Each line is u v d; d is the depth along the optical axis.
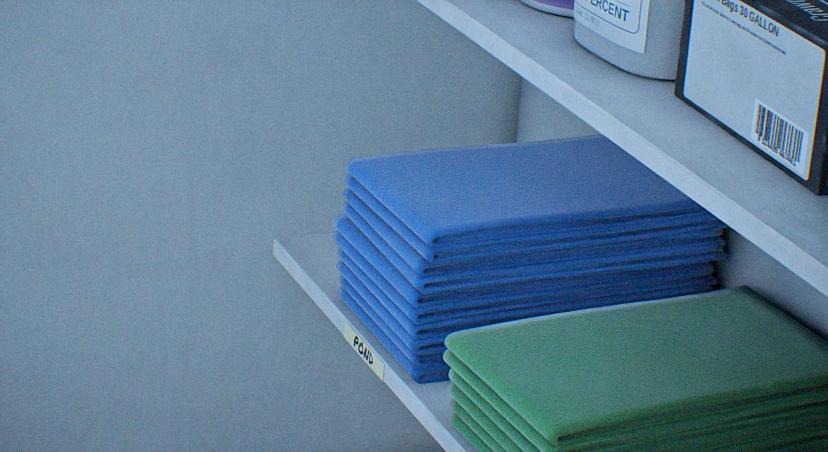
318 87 2.334
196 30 2.255
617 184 2.019
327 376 2.465
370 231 2.003
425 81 2.385
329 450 2.501
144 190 2.293
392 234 1.953
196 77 2.273
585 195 1.987
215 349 2.393
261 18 2.280
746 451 1.755
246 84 2.299
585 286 1.976
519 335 1.828
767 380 1.768
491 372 1.760
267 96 2.314
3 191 2.228
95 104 2.237
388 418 2.519
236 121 2.309
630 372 1.771
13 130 2.210
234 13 2.265
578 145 2.120
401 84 2.374
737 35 1.633
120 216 2.292
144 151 2.277
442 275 1.901
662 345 1.824
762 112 1.604
